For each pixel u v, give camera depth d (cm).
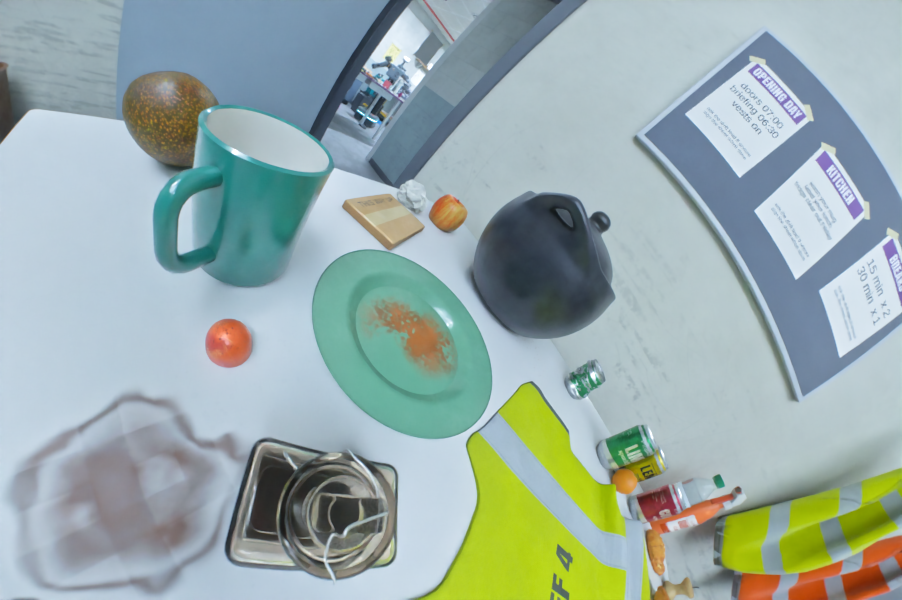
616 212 45.4
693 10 20.9
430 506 13.3
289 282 15.9
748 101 21.8
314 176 10.1
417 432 14.7
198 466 6.4
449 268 38.6
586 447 36.5
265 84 65.1
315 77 76.0
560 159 49.1
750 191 27.0
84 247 5.2
